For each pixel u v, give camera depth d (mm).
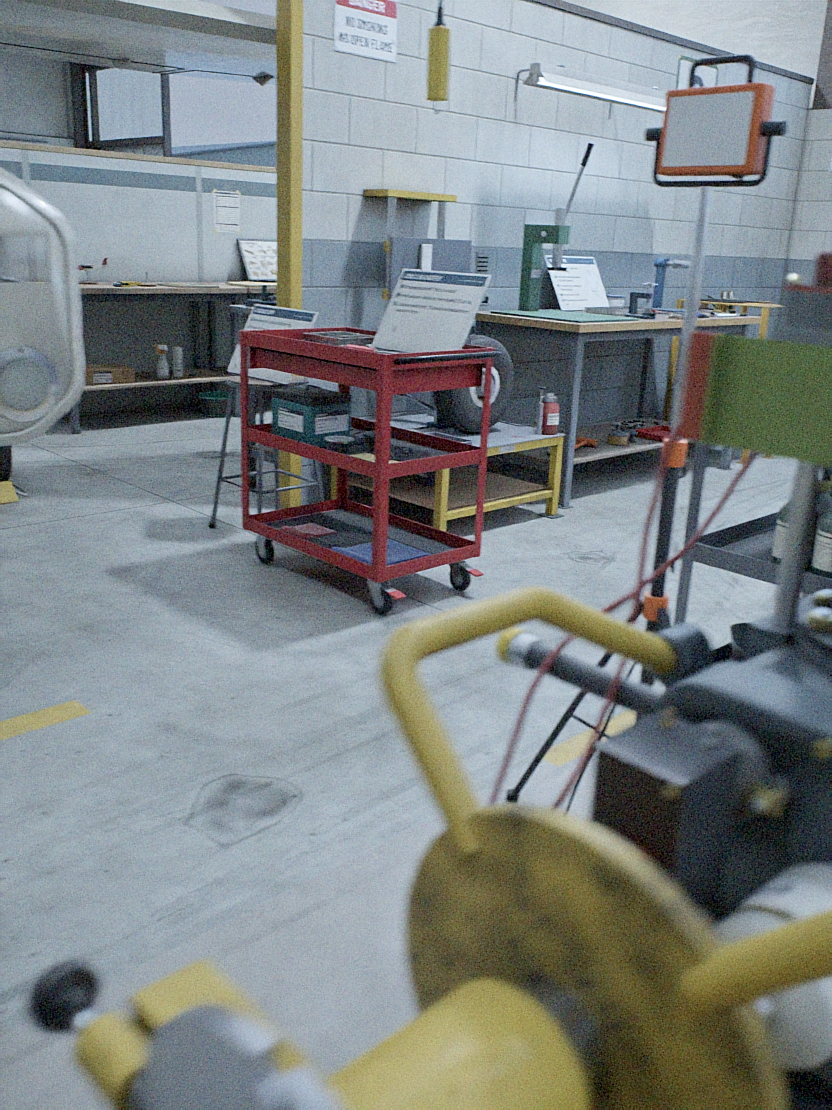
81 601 3430
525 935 563
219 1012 430
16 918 1856
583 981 536
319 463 4727
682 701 727
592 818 654
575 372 4726
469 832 580
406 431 3834
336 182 4401
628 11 8068
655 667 770
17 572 3684
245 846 2105
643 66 5664
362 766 2444
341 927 1872
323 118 4273
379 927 1876
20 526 4241
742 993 457
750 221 6862
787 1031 574
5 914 1866
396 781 2383
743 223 6806
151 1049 475
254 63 4764
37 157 6145
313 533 3811
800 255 7260
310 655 3074
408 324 3562
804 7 7074
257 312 4239
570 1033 524
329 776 2392
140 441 6026
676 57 5853
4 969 1729
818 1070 700
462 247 4775
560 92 5246
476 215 5042
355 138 4414
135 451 5752
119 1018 537
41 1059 1546
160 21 3877
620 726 2707
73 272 1998
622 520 4758
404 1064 472
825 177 7033
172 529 4295
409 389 3267
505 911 572
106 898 1923
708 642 789
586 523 4678
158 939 1818
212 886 1972
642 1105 521
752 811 679
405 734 600
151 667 2940
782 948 438
